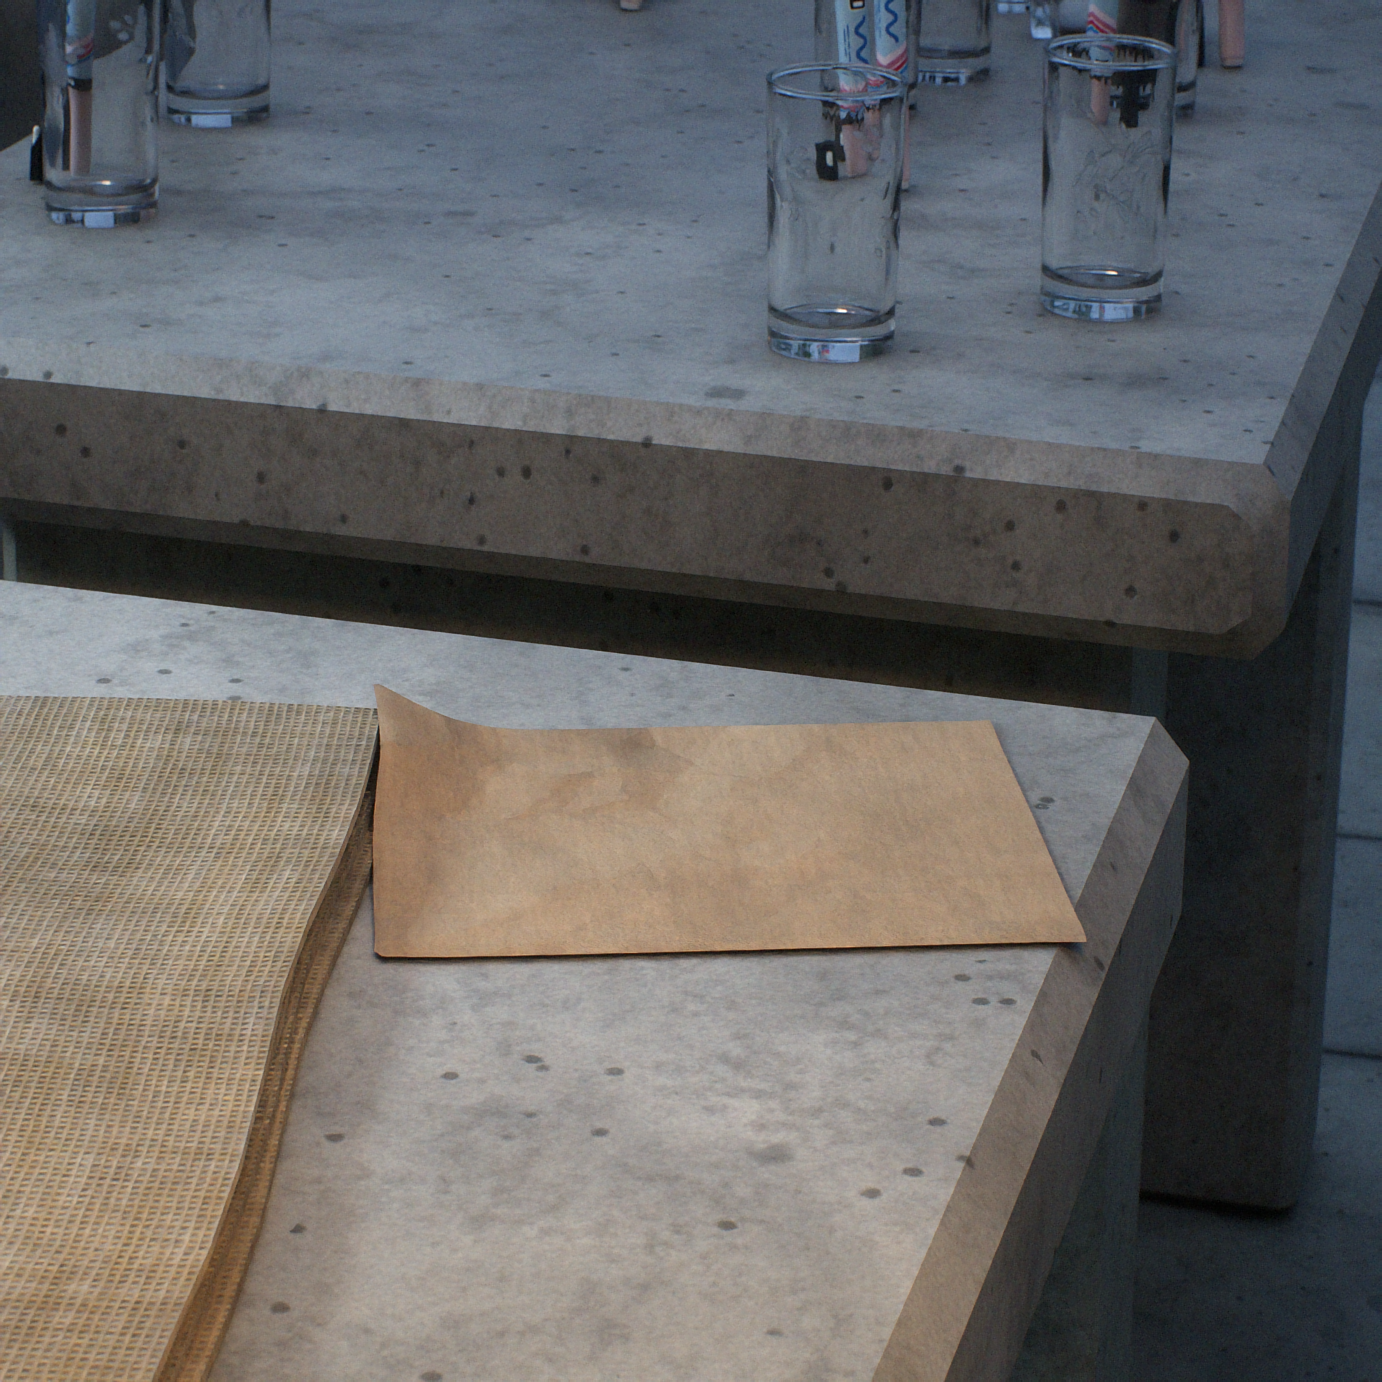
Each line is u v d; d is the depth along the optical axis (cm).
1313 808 276.0
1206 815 277.7
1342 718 284.8
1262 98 214.9
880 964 112.6
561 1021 108.8
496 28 227.3
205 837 115.5
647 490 161.3
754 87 214.4
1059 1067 109.3
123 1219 94.3
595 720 129.3
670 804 122.6
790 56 221.7
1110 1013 117.1
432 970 111.7
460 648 135.1
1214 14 235.3
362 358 166.3
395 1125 103.0
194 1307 92.6
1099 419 160.3
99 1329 89.4
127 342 168.0
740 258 181.9
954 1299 97.0
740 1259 96.9
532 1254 96.9
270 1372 91.5
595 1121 103.4
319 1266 96.1
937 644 174.8
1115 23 199.5
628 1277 95.9
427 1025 108.4
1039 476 157.0
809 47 224.0
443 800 121.4
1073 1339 182.4
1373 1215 286.2
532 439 162.1
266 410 164.9
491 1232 97.9
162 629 136.3
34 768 119.4
